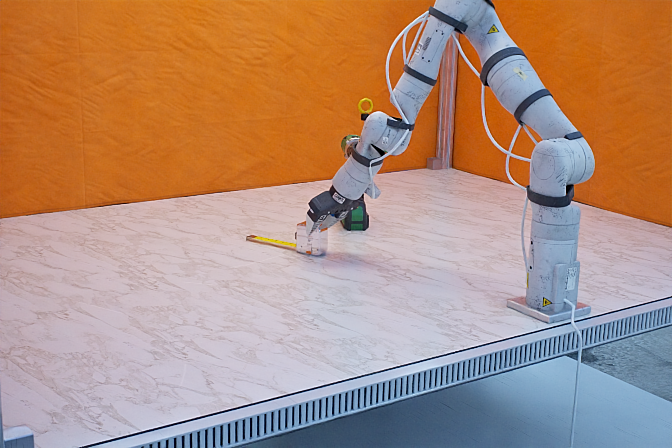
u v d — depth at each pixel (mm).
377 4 3072
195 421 1460
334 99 3064
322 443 2405
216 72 2815
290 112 2984
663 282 2165
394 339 1794
